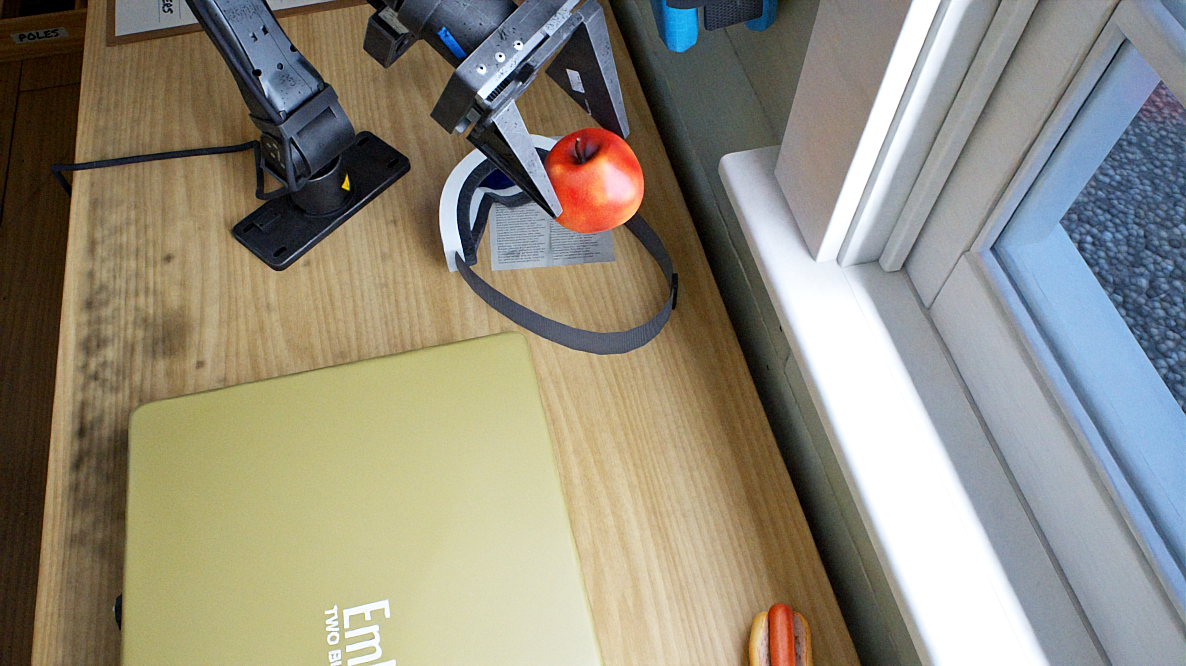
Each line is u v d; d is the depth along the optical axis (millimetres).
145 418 704
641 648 718
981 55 494
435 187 970
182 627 620
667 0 622
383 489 676
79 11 2280
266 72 788
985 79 501
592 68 596
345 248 924
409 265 914
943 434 591
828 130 595
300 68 806
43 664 704
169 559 645
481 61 534
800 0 641
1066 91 462
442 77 1060
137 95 1036
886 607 703
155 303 884
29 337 1901
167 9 1110
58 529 762
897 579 545
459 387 723
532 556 651
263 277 903
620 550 760
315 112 816
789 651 682
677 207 960
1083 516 513
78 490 780
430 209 953
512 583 640
